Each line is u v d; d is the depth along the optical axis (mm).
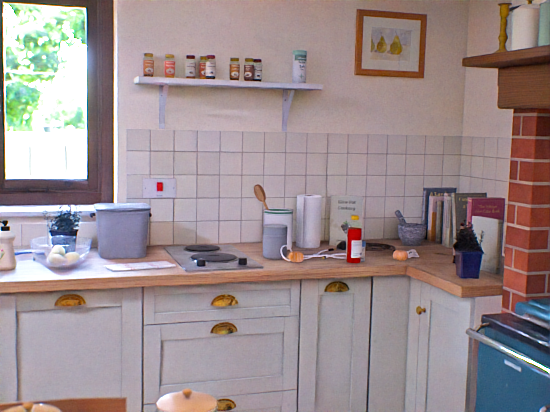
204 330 2626
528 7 2182
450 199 3227
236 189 3201
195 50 3085
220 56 3121
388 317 2862
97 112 3151
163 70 3052
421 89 3441
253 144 3203
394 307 2865
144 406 2587
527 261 2358
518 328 2139
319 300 2765
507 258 2459
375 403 2886
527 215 2354
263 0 3153
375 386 2878
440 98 3478
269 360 2728
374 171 3402
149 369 2578
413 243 3256
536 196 2340
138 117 3041
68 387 2503
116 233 2775
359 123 3360
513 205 2424
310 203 3120
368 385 2873
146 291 2543
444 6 3430
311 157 3295
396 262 2853
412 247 3227
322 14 3245
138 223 2795
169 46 3049
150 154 3068
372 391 2876
